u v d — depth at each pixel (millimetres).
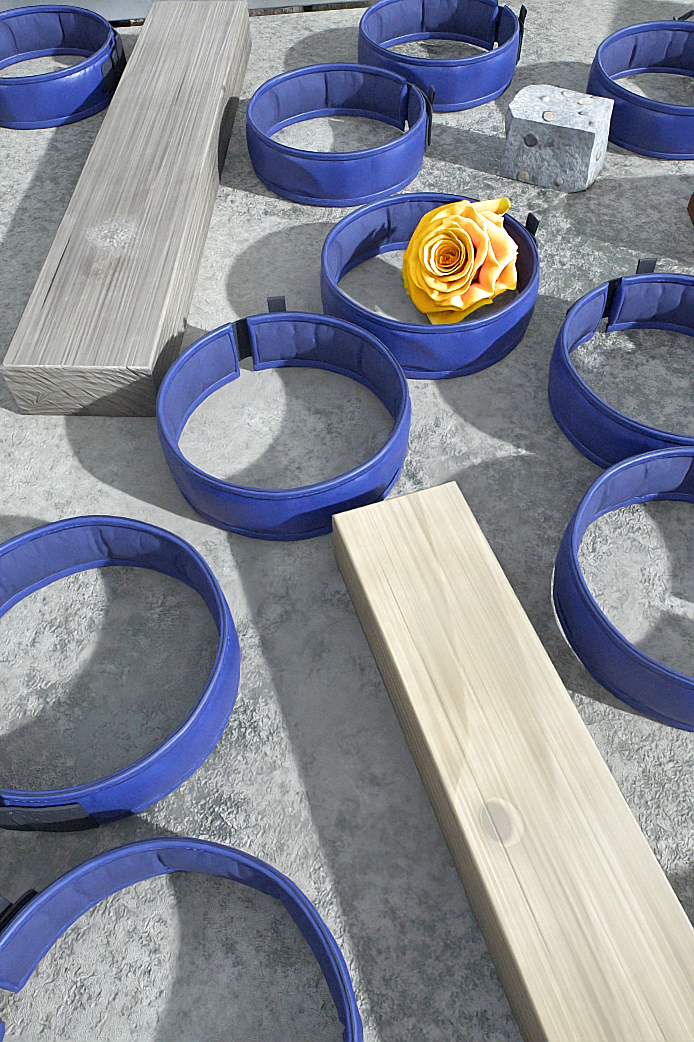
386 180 696
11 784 415
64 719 435
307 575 486
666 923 330
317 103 778
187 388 539
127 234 611
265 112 741
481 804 359
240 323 557
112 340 542
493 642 405
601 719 430
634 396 567
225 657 405
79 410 560
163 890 384
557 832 351
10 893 385
